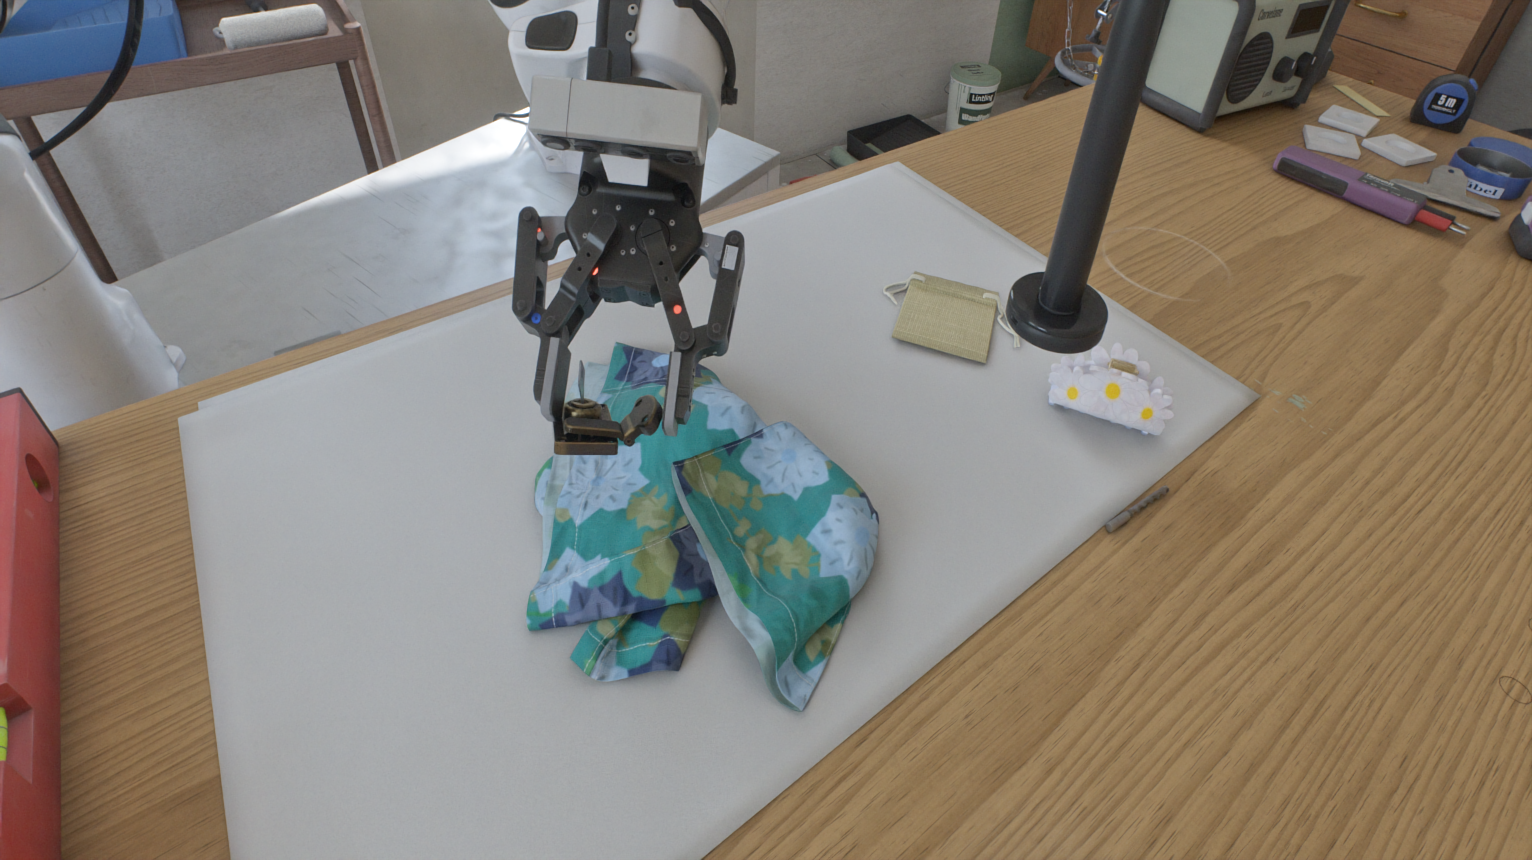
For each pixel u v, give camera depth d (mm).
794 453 596
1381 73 2226
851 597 517
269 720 455
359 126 1820
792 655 484
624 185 429
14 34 1375
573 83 368
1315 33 1154
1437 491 630
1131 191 997
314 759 440
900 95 3007
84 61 1242
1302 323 797
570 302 416
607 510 551
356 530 557
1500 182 1012
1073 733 470
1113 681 496
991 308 785
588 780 438
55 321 616
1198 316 798
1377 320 806
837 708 475
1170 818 436
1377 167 1081
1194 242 909
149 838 408
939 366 720
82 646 485
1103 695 489
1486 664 516
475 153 1120
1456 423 692
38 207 594
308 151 1868
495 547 551
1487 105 2346
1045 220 933
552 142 376
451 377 682
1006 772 451
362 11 1794
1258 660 511
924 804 437
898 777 447
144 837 409
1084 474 627
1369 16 2210
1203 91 1126
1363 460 653
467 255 924
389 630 501
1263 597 548
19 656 432
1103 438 658
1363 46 2243
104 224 1697
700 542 529
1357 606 546
